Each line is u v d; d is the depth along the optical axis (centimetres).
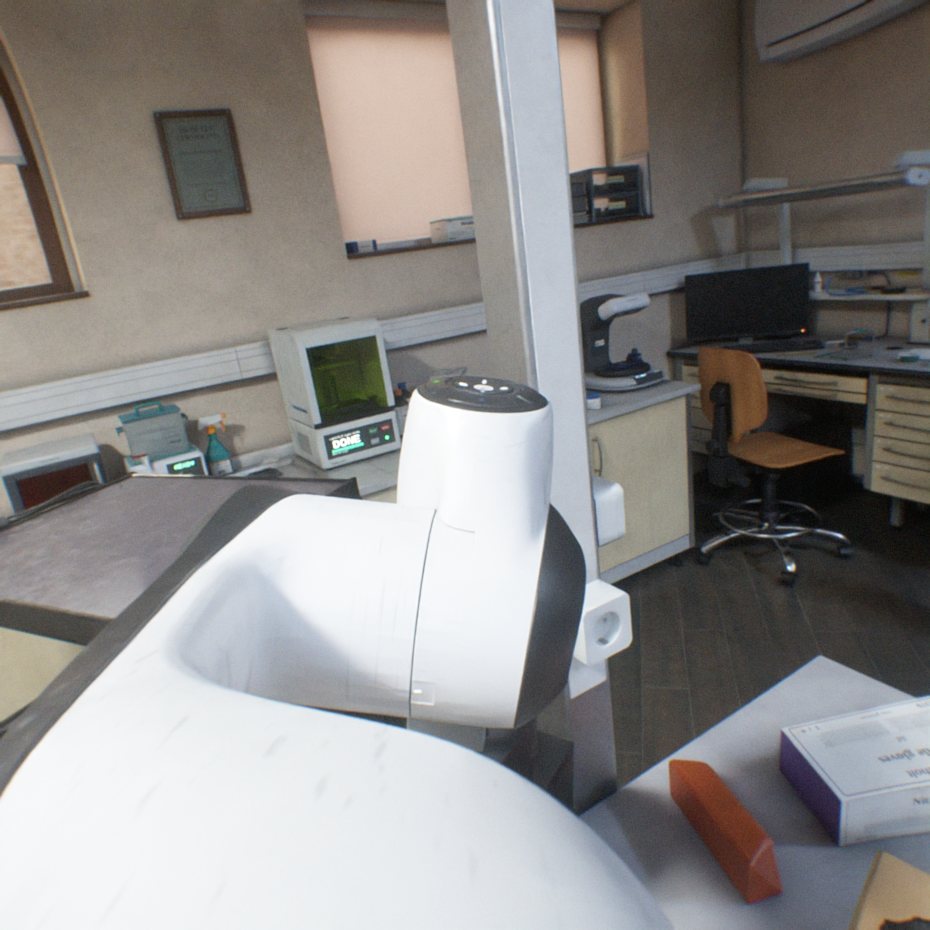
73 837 9.4
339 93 263.9
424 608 26.6
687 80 323.8
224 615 21.8
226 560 25.6
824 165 318.6
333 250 252.0
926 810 71.5
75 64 200.1
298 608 26.8
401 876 7.3
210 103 220.6
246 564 26.0
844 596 259.0
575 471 70.6
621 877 9.2
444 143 290.9
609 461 260.3
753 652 234.3
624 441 262.2
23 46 194.0
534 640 26.5
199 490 144.6
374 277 262.4
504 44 56.6
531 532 29.3
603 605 70.9
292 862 7.4
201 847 7.9
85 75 201.7
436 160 290.6
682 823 77.8
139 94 209.7
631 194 322.1
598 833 78.2
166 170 217.6
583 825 10.4
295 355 216.6
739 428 268.5
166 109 214.4
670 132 324.8
